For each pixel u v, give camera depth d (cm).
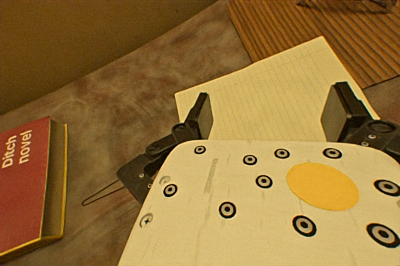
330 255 5.4
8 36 30.1
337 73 23.6
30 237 22.4
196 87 28.5
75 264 23.0
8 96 36.6
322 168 7.5
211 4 37.1
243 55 28.7
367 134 9.5
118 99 31.6
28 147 27.8
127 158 26.8
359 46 24.3
